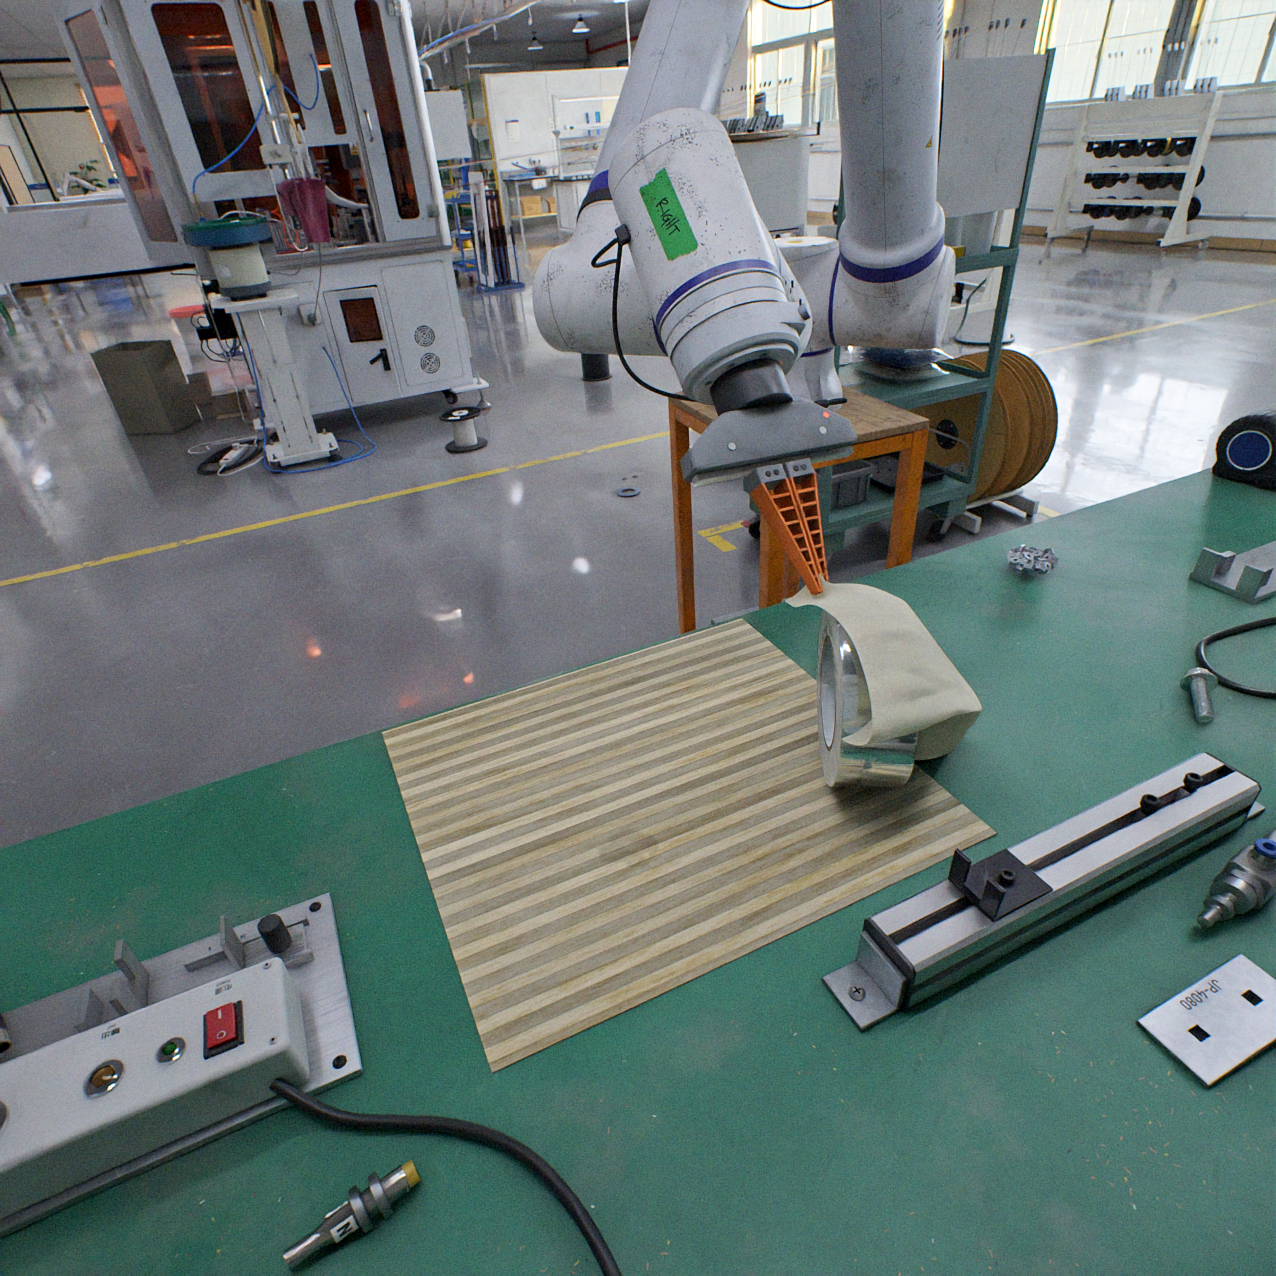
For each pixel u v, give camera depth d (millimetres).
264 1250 353
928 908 434
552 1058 419
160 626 2547
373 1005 452
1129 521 899
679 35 752
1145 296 5677
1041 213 8557
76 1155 364
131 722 2109
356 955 482
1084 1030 411
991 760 587
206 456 4038
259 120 3364
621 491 3205
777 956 462
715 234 547
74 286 11197
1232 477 968
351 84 3436
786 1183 361
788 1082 400
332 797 603
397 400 4676
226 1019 396
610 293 709
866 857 517
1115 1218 341
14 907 532
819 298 1293
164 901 527
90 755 1999
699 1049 418
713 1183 363
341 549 2947
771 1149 374
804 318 564
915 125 1004
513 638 2331
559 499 3199
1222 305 5268
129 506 3504
